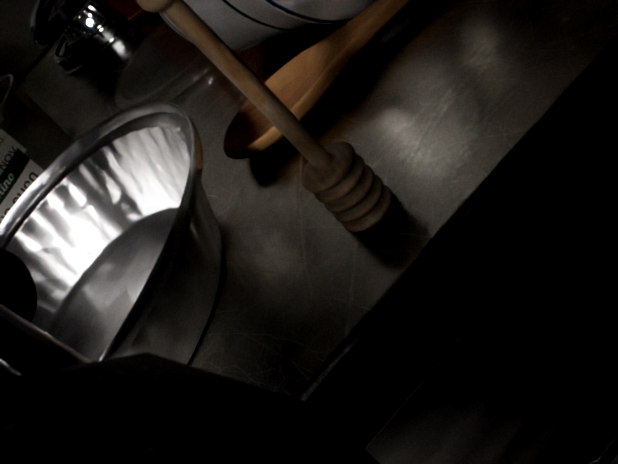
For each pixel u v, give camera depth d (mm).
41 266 350
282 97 309
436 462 300
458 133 242
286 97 307
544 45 237
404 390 255
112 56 504
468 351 274
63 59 533
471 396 289
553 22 240
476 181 228
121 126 312
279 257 269
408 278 230
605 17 227
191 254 253
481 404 295
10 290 95
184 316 257
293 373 239
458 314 249
